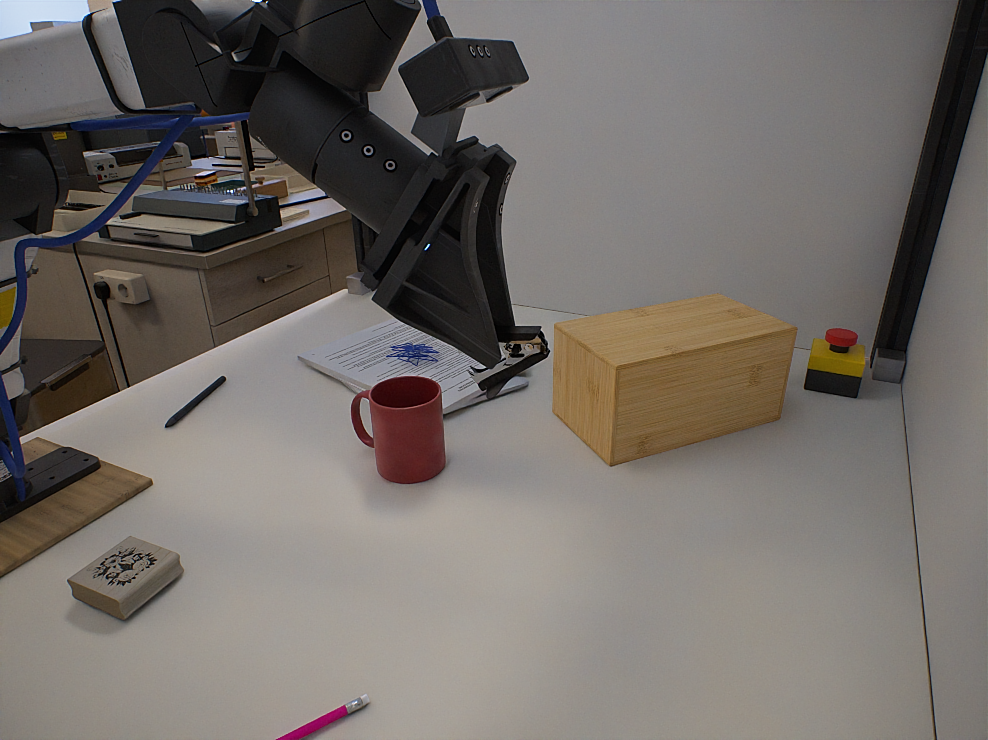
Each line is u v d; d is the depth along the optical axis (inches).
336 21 13.65
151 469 30.63
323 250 85.61
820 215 38.35
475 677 20.06
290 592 23.40
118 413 35.59
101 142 196.76
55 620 22.40
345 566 24.55
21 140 20.42
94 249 73.78
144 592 22.76
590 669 20.25
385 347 40.77
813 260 39.47
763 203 39.47
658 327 31.77
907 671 19.98
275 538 26.06
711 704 19.09
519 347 16.80
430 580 23.82
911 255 36.01
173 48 14.59
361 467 30.48
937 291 31.62
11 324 21.59
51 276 79.84
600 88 41.09
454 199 14.06
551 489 28.69
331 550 25.37
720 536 25.71
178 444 32.60
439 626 21.89
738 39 36.73
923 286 36.06
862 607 22.31
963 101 32.14
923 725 18.37
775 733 18.24
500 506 27.66
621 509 27.34
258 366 40.75
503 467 30.28
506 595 23.09
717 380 30.76
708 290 43.03
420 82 12.48
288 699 19.48
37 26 234.03
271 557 25.07
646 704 19.13
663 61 38.88
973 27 31.17
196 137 202.87
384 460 29.02
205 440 32.90
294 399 36.71
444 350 40.19
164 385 38.58
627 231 43.92
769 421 33.46
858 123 35.75
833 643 20.97
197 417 35.04
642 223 43.25
